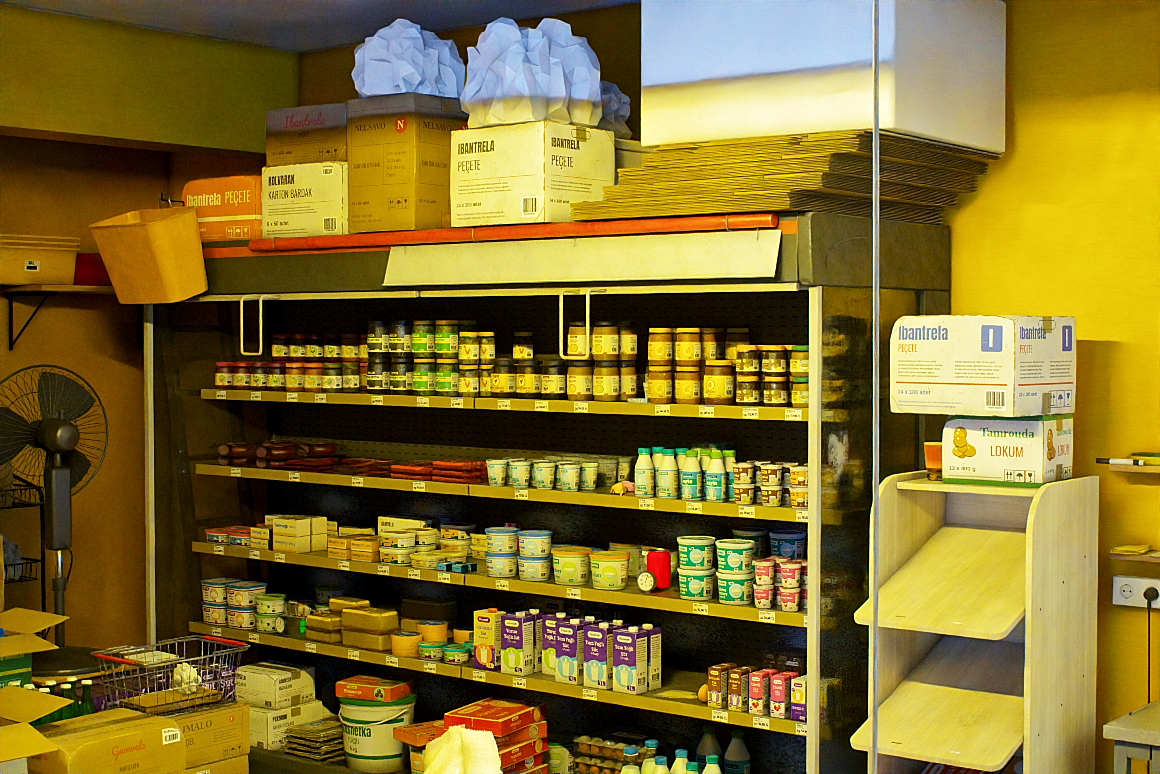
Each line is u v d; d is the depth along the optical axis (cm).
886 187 484.8
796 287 465.7
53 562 718.6
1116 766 454.5
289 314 692.4
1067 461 477.3
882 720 471.4
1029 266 510.8
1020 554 478.1
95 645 735.9
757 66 467.7
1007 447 468.0
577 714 604.2
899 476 485.6
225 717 500.2
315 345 670.7
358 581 671.4
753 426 555.4
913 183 486.3
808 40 458.1
